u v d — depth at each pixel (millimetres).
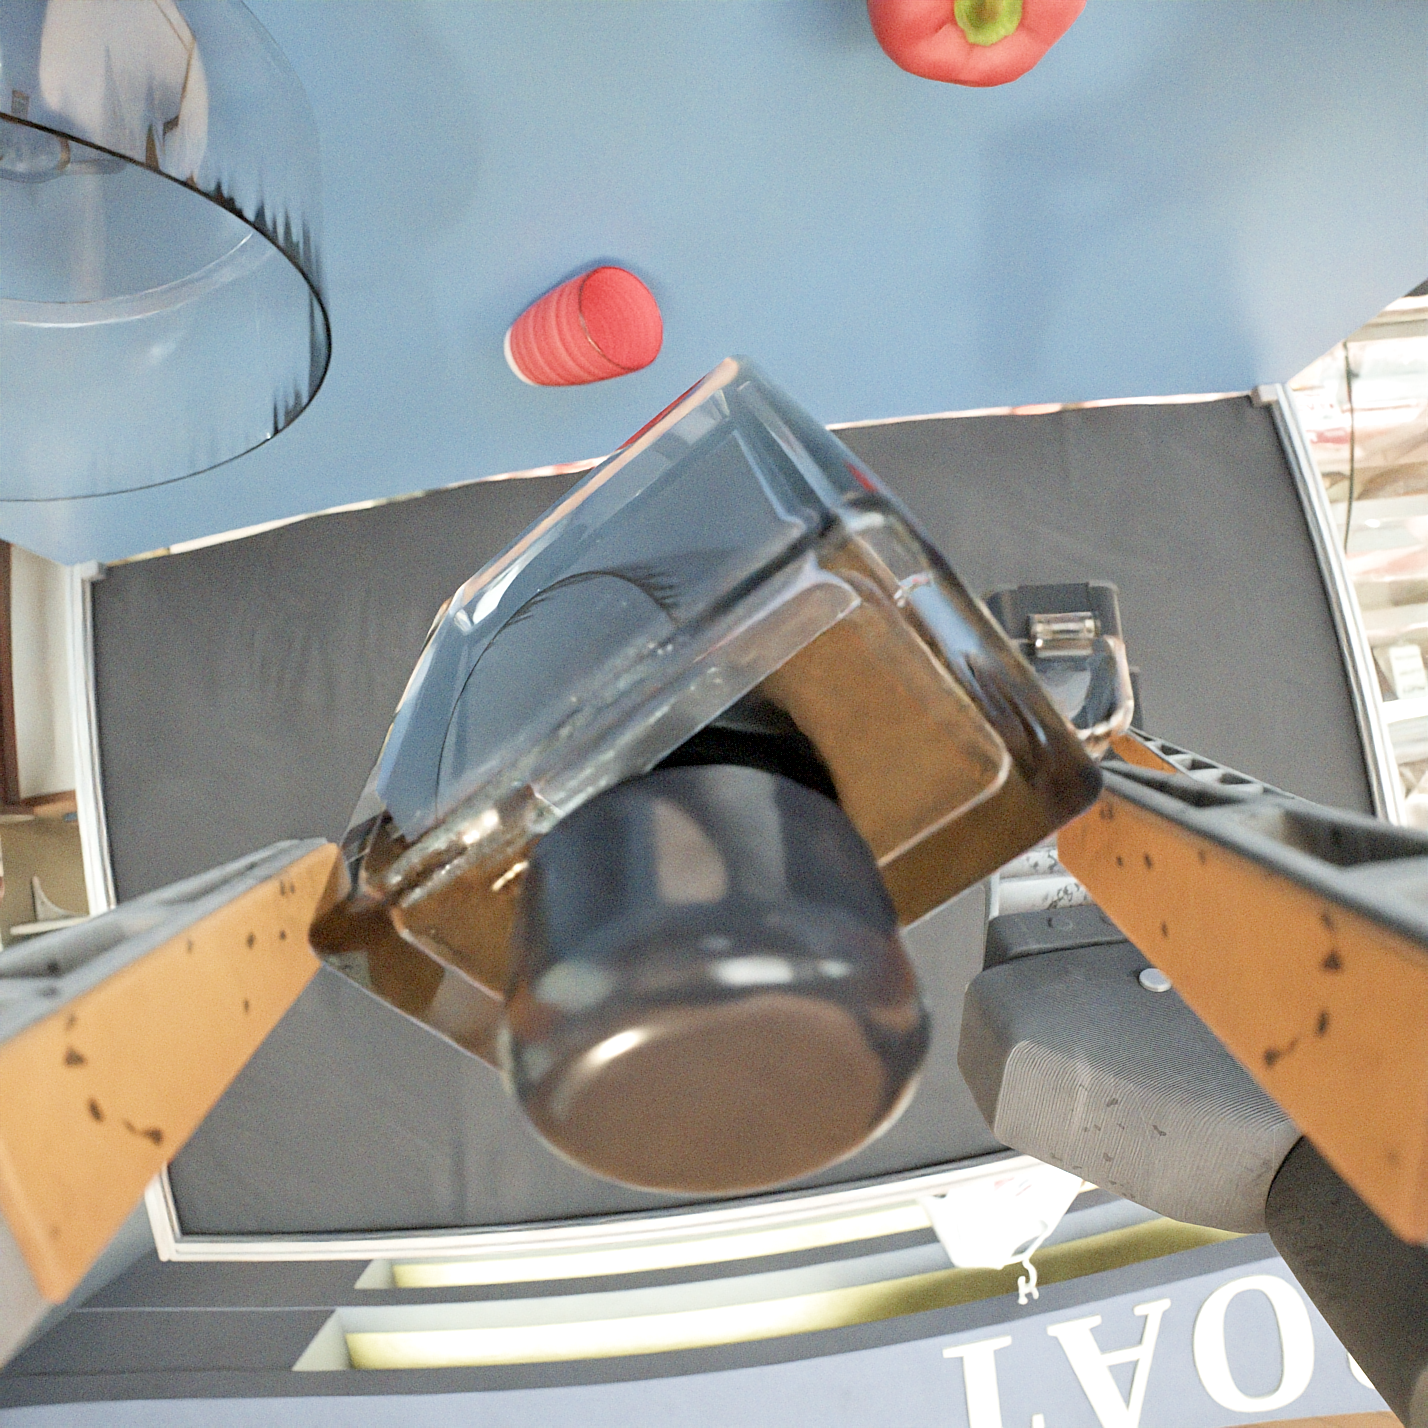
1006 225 511
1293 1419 1456
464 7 311
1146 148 437
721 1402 1518
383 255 472
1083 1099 127
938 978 775
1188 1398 1471
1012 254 546
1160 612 797
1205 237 529
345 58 326
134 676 837
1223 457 810
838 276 562
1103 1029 130
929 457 813
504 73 350
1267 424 799
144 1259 2281
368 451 727
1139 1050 124
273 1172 779
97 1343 1803
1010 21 286
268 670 836
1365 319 658
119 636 843
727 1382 1522
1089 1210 1896
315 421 657
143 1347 1777
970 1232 1486
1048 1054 130
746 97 385
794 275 557
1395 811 738
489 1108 776
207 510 776
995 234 521
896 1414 1498
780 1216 729
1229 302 620
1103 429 814
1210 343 691
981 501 810
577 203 455
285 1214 774
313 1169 780
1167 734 787
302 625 832
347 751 815
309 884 63
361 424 677
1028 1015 137
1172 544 799
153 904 53
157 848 816
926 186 468
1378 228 529
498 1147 772
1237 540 801
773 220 493
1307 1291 106
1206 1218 118
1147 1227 1882
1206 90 395
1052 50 364
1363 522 1177
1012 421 822
